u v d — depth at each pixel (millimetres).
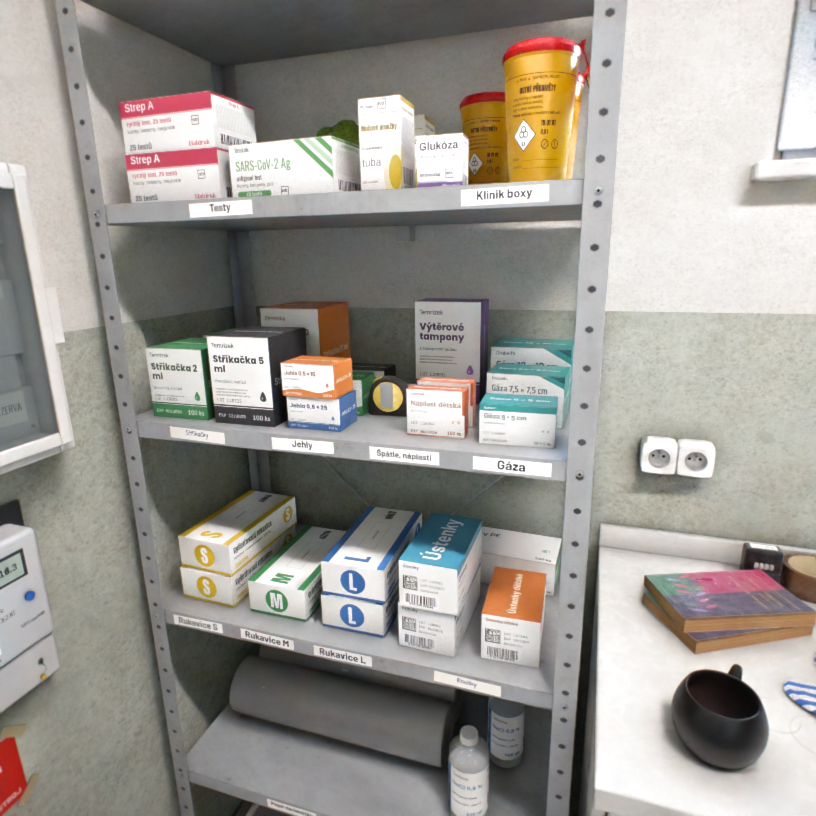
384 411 1000
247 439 934
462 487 1307
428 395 871
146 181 918
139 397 1107
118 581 1088
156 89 1096
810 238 980
